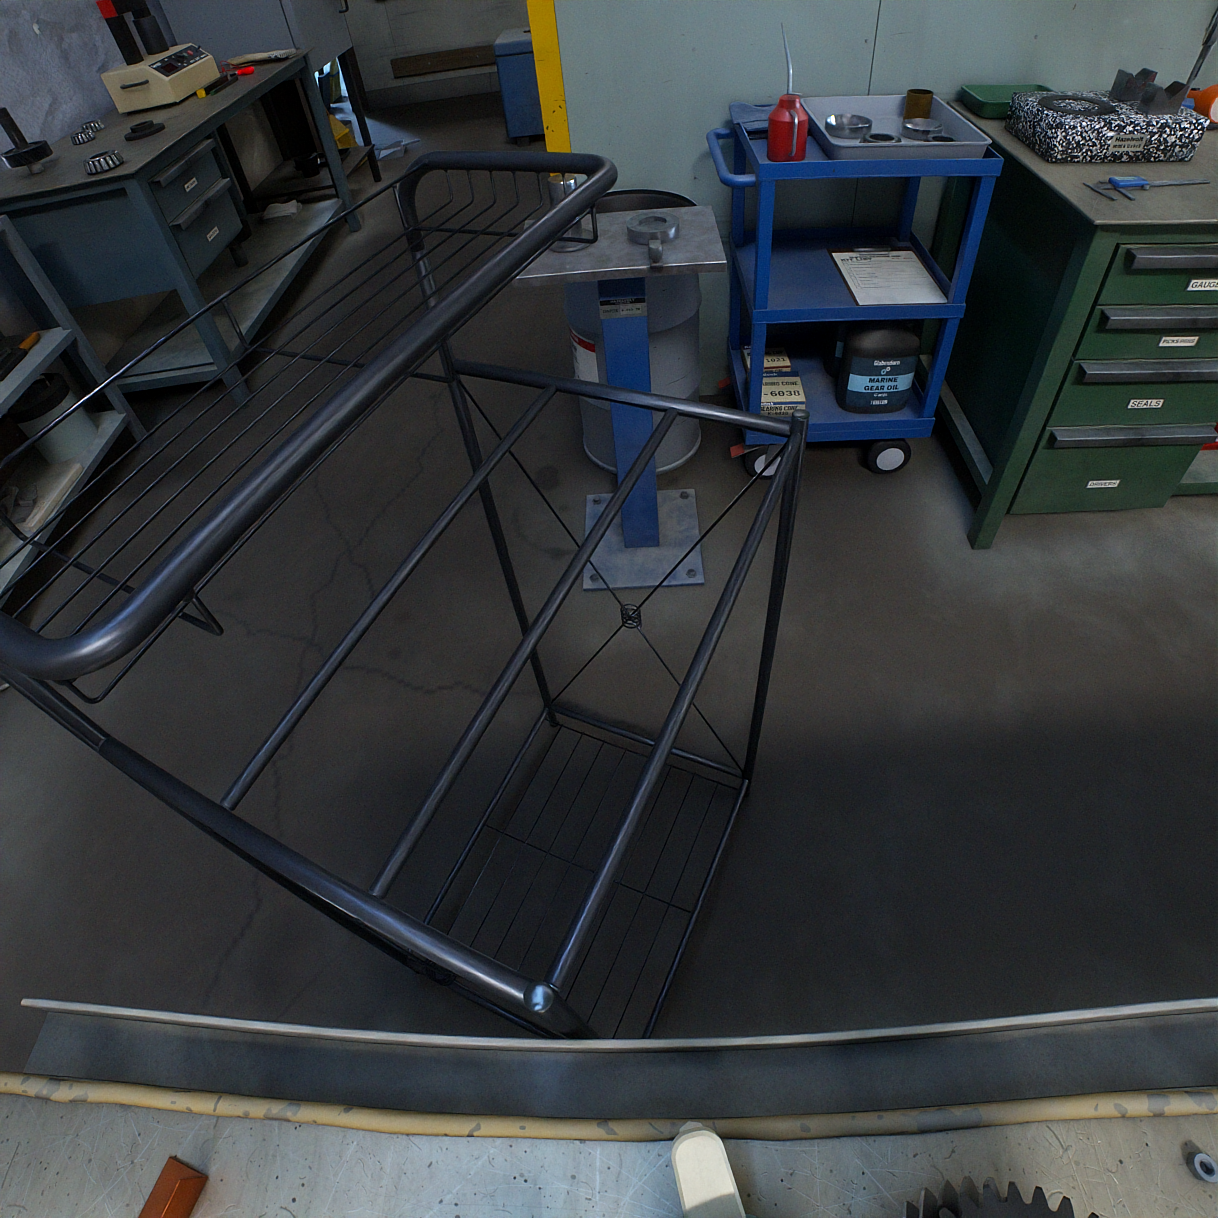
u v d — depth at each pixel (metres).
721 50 1.477
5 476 2.082
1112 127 1.174
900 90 1.524
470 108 4.983
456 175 3.913
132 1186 0.384
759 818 1.341
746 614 1.662
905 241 1.757
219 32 2.855
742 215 1.723
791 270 1.683
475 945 1.229
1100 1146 0.359
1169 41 1.409
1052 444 1.470
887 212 1.758
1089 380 1.299
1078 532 1.731
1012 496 1.580
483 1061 0.461
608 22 1.435
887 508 1.845
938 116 1.445
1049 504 1.610
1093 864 1.202
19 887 1.342
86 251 2.028
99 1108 0.413
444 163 0.628
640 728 1.494
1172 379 1.286
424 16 4.843
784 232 1.783
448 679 1.618
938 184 1.692
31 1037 1.147
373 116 5.194
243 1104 0.406
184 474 2.245
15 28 2.138
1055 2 1.366
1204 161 1.208
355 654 1.687
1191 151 1.196
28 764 1.547
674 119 1.599
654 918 1.237
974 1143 0.368
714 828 1.337
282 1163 0.390
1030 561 1.684
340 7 3.295
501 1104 0.442
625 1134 0.385
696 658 0.533
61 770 1.530
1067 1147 0.361
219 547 0.303
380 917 0.422
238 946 1.246
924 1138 0.373
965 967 1.120
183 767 1.515
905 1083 0.427
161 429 2.449
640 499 1.683
